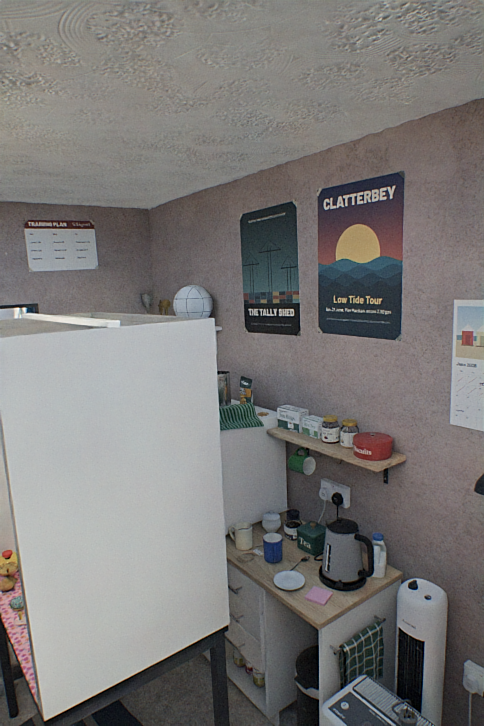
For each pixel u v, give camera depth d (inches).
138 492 52.58
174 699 85.13
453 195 60.33
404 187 65.77
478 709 66.26
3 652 79.83
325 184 77.10
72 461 47.80
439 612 61.23
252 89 51.89
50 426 46.16
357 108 58.97
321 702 65.86
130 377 50.66
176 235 117.00
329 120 63.13
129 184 97.00
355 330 75.95
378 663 69.45
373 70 48.16
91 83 48.51
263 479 89.29
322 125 65.12
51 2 34.13
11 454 44.25
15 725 80.41
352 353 77.14
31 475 45.53
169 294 123.58
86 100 52.81
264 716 80.92
